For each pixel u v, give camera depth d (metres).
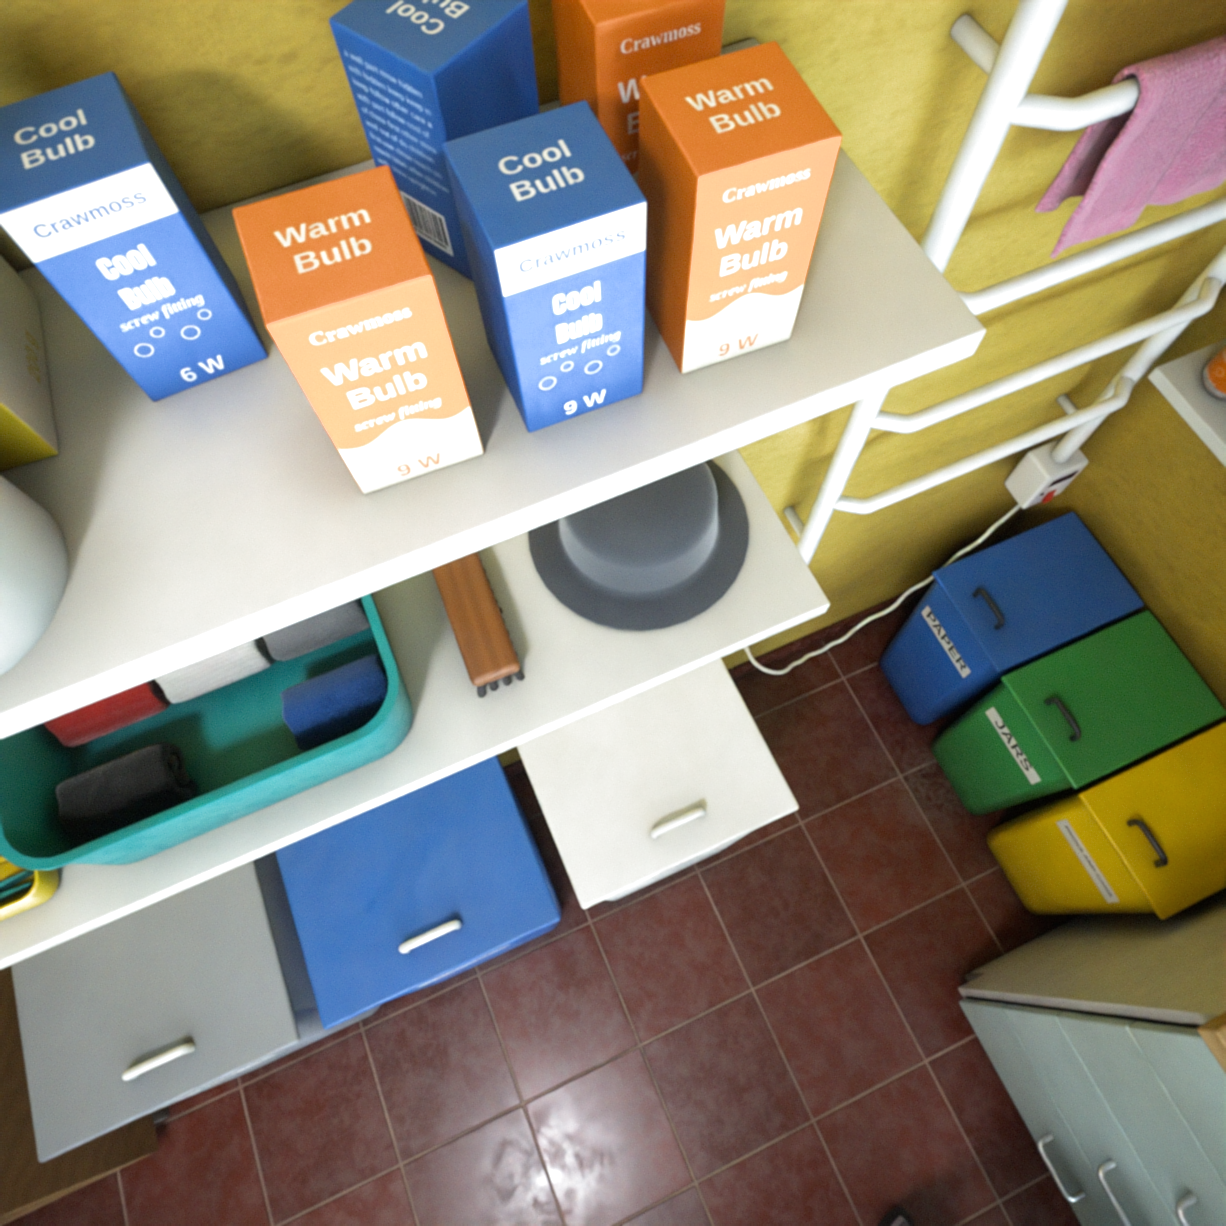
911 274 0.440
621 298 0.347
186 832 0.658
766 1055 1.639
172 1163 1.590
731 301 0.381
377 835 1.259
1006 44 0.533
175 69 0.404
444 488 0.394
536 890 1.223
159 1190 1.573
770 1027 1.659
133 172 0.321
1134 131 0.587
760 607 0.757
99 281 0.351
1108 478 1.510
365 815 1.271
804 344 0.423
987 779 1.658
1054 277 0.738
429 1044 1.660
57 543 0.379
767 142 0.318
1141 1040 1.023
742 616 0.754
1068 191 0.677
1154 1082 1.033
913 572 1.816
